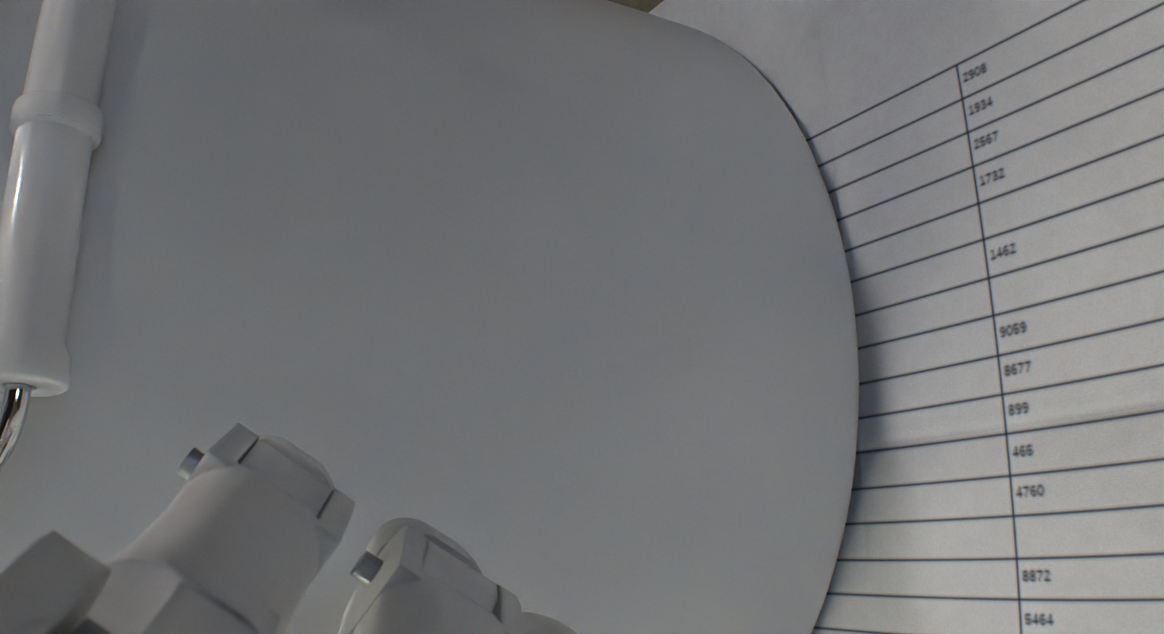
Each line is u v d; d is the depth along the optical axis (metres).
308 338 0.163
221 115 0.167
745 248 0.216
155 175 0.157
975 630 0.185
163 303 0.152
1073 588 0.166
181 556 0.060
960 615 0.189
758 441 0.205
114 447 0.146
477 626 0.084
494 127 0.196
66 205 0.136
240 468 0.082
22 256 0.130
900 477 0.210
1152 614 0.151
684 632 0.202
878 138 0.231
